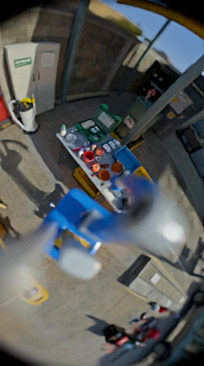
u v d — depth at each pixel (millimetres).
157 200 145
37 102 1444
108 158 1198
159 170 2611
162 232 133
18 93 961
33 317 711
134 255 1793
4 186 1258
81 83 1980
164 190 2507
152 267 1711
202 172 3675
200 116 2729
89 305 1192
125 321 1221
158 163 2670
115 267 1604
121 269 1629
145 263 1712
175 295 1752
